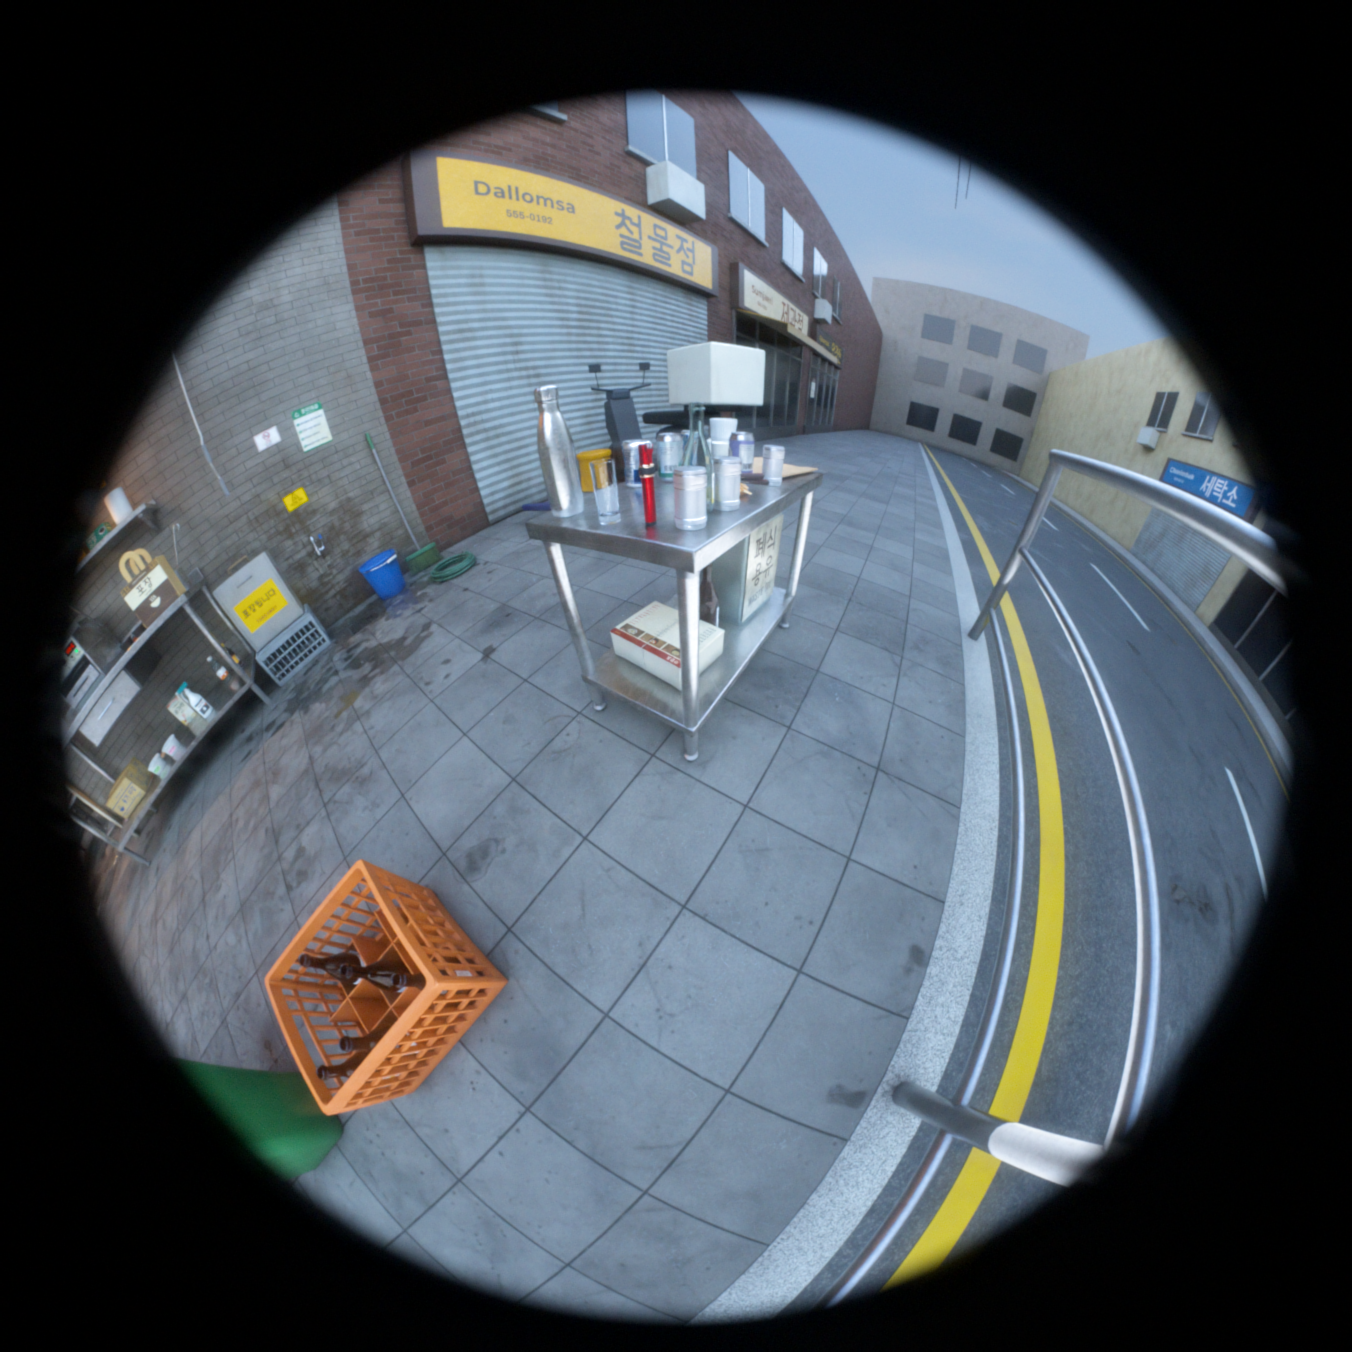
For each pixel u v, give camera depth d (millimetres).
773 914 666
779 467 682
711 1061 464
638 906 692
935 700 1052
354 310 703
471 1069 415
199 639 855
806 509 945
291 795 838
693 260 2105
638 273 1952
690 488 450
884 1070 399
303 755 968
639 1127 367
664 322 2624
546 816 842
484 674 1223
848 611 1416
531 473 2606
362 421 1244
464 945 567
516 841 793
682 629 600
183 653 768
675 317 2681
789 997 542
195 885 481
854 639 1281
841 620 1368
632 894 711
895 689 1094
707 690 900
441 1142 274
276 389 654
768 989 558
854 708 1045
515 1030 493
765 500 627
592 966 601
